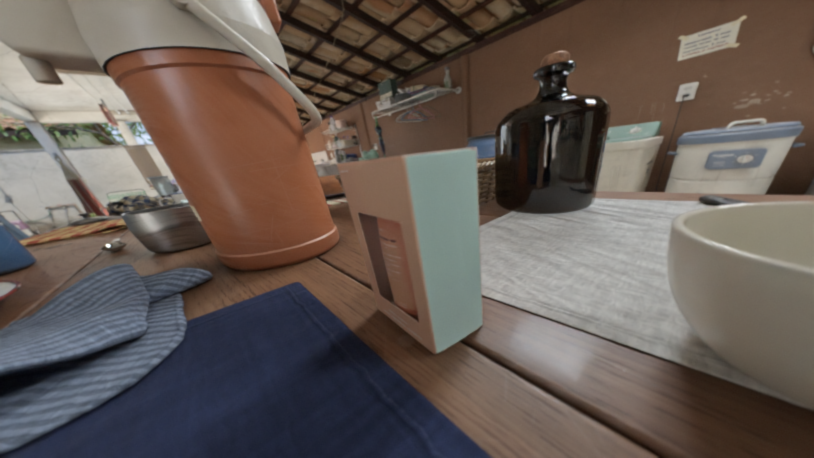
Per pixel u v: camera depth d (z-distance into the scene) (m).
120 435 0.090
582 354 0.103
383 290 0.147
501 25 2.255
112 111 4.174
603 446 0.072
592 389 0.088
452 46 2.625
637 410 0.080
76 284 0.167
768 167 1.265
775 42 1.308
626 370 0.094
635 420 0.077
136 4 0.142
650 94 1.702
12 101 3.721
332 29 2.471
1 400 0.108
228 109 0.177
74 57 0.165
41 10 0.152
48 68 0.168
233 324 0.151
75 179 4.548
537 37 2.018
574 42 1.871
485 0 1.995
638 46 1.652
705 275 0.076
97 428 0.095
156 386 0.111
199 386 0.108
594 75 1.866
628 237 0.208
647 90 1.704
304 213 0.231
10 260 0.318
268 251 0.223
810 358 0.061
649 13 1.564
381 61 2.955
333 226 0.279
